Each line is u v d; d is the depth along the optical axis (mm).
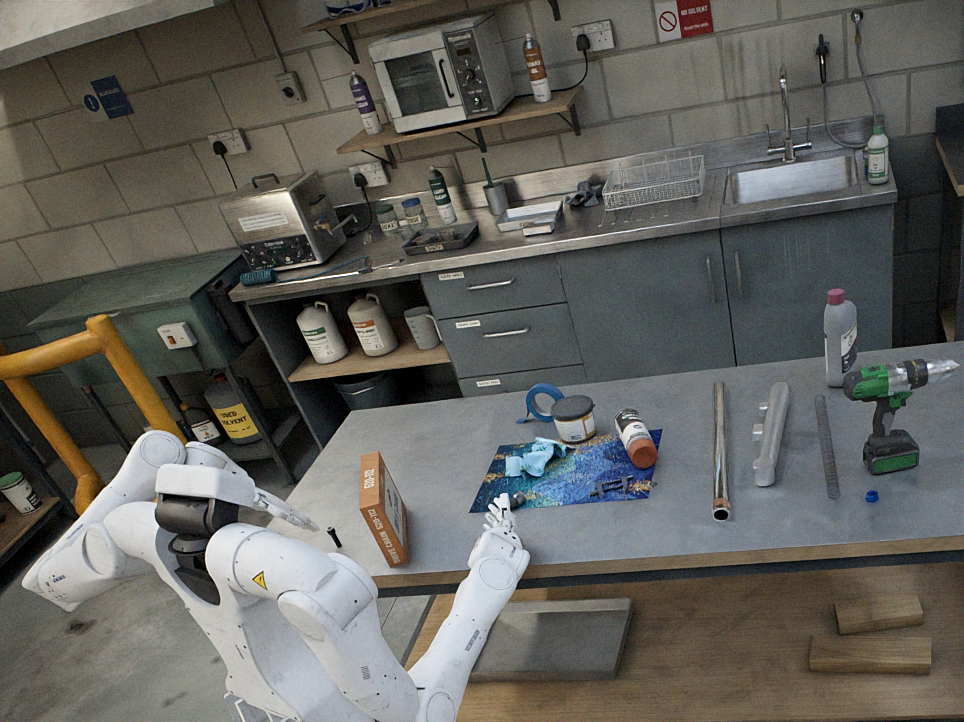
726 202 3118
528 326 3388
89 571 1386
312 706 1399
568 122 3254
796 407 2026
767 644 2325
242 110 3465
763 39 3090
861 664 2165
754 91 3214
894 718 2074
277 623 1341
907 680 2140
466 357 3522
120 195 3778
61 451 3513
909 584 2393
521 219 3377
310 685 1404
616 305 3286
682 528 1760
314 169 3606
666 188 3093
